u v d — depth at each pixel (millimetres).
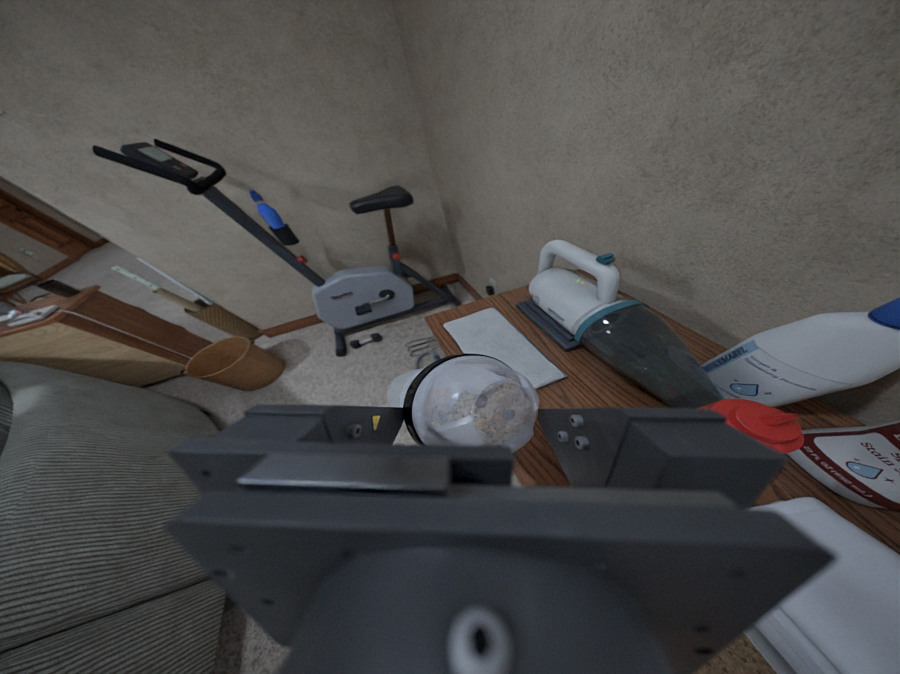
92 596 550
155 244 1169
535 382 400
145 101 829
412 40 816
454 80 720
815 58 223
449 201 1271
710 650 50
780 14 228
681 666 54
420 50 803
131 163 641
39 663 463
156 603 641
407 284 1451
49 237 4430
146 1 693
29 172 879
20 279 2597
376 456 51
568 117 463
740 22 248
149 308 2588
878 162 221
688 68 296
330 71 896
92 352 1331
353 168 1157
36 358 1264
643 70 333
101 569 580
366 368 1487
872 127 216
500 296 588
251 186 1099
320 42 838
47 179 905
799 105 242
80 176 923
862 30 200
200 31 755
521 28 458
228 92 866
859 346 210
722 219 337
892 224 230
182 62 790
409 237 1537
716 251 361
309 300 1702
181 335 1696
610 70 367
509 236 892
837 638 157
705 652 51
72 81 759
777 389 276
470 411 142
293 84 895
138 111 842
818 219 266
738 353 296
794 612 173
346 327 1591
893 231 231
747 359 286
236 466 56
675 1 279
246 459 55
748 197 305
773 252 309
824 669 158
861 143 224
